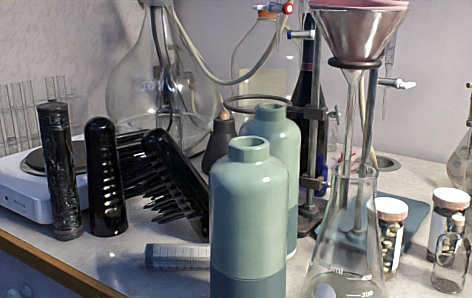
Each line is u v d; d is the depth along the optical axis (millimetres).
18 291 728
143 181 692
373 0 419
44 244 687
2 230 726
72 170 675
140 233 718
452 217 560
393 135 1085
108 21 1150
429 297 568
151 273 616
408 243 679
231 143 455
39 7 992
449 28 955
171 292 578
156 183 671
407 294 574
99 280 601
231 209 443
